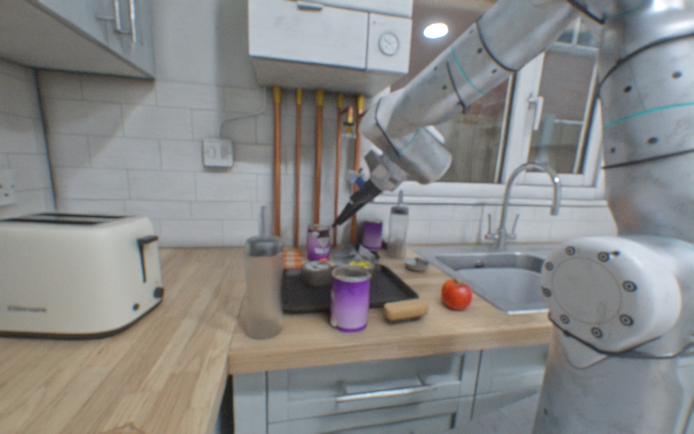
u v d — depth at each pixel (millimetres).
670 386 296
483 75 458
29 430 322
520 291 1031
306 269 717
